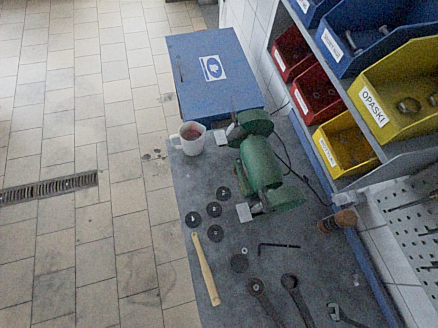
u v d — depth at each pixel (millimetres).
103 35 2745
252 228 1000
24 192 1909
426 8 550
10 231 1764
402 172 622
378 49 491
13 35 2671
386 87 545
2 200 1862
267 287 905
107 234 1789
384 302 862
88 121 2221
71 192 1918
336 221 869
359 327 857
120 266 1698
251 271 927
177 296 1634
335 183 655
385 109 444
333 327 859
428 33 488
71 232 1782
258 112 945
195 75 1360
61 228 1792
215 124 1271
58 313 1557
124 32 2785
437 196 567
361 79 478
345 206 938
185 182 1075
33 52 2572
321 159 689
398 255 800
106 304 1593
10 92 2323
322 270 941
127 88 2418
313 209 1050
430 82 559
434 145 486
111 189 1944
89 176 1984
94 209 1866
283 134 1216
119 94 2379
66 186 1947
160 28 2848
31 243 1735
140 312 1583
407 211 706
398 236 758
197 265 927
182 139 1009
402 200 714
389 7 584
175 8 3031
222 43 1489
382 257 874
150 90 2422
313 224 1020
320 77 764
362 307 892
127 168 2033
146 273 1687
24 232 1766
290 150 1177
